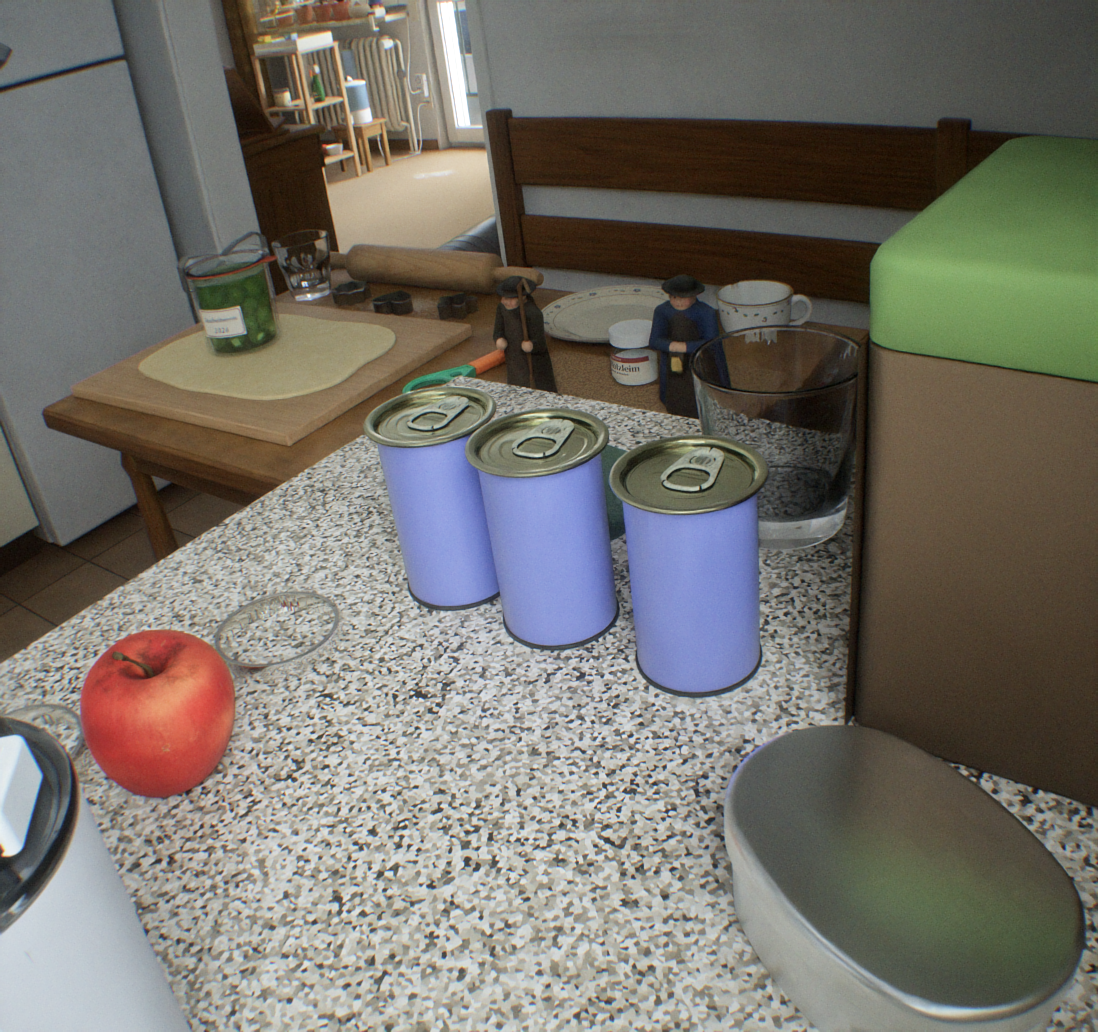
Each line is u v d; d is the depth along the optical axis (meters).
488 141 1.931
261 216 2.723
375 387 1.168
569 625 0.455
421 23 5.961
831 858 0.287
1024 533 0.309
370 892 0.354
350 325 1.325
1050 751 0.341
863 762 0.318
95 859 0.221
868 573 0.354
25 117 2.082
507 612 0.467
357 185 5.736
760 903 0.289
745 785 0.316
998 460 0.303
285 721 0.439
